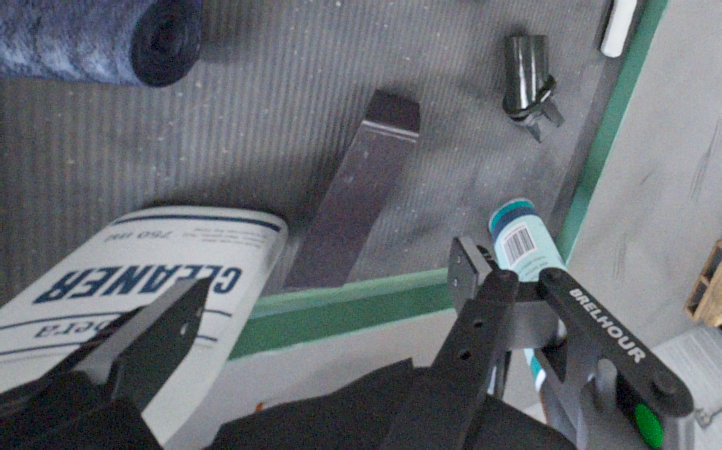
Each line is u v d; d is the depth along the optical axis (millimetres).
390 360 1419
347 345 1280
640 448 54
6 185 172
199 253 186
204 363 152
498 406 54
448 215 322
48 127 173
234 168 220
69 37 133
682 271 2684
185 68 181
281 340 251
